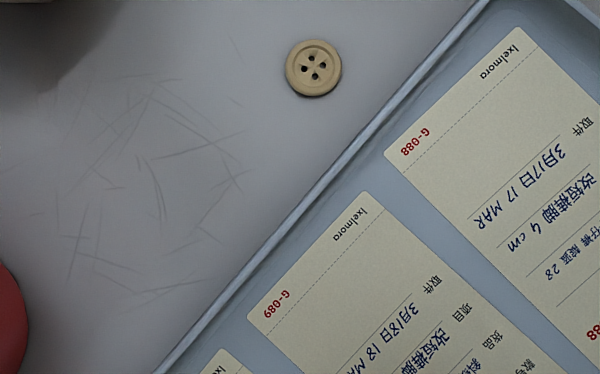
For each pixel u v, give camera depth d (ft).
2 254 0.687
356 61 0.673
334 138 0.675
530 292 0.660
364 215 0.663
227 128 0.678
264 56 0.675
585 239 0.658
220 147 0.679
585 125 0.655
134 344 0.687
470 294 0.662
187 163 0.680
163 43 0.677
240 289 0.664
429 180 0.660
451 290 0.662
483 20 0.654
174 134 0.680
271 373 0.670
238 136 0.678
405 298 0.664
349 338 0.666
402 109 0.657
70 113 0.682
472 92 0.657
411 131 0.659
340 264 0.665
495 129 0.657
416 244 0.662
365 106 0.674
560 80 0.654
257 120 0.677
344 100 0.674
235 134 0.678
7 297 0.635
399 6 0.670
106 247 0.685
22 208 0.686
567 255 0.659
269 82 0.675
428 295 0.663
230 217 0.680
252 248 0.681
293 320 0.667
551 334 0.662
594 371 0.662
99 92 0.680
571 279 0.659
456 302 0.663
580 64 0.654
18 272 0.688
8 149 0.684
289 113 0.676
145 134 0.680
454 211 0.660
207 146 0.679
